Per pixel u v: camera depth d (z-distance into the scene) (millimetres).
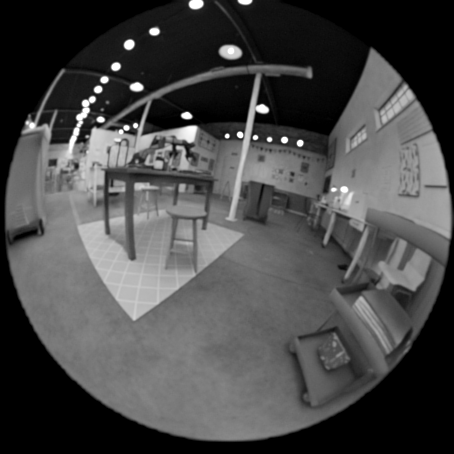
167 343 449
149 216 2126
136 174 862
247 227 2605
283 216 4628
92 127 5550
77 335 189
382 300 203
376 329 134
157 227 1781
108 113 4368
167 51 1417
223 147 7070
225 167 7225
